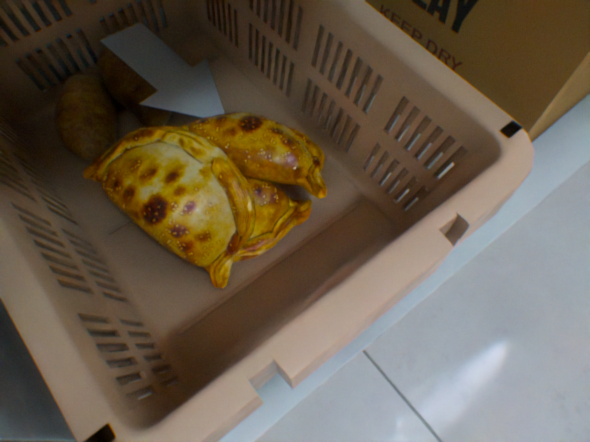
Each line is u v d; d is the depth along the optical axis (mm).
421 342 548
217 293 416
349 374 533
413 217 421
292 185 464
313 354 251
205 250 391
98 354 273
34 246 304
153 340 378
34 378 423
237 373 247
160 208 378
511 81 441
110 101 475
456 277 583
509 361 537
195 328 403
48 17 453
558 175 496
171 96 467
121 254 434
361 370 535
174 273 425
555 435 503
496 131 314
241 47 514
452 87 331
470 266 589
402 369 535
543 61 402
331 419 512
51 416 403
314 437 505
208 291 417
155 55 487
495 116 319
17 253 279
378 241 437
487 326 555
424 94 344
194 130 413
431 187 386
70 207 444
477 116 320
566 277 581
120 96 474
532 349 543
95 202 458
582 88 469
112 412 241
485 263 590
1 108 475
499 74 447
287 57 456
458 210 288
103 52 488
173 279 422
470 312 563
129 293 411
